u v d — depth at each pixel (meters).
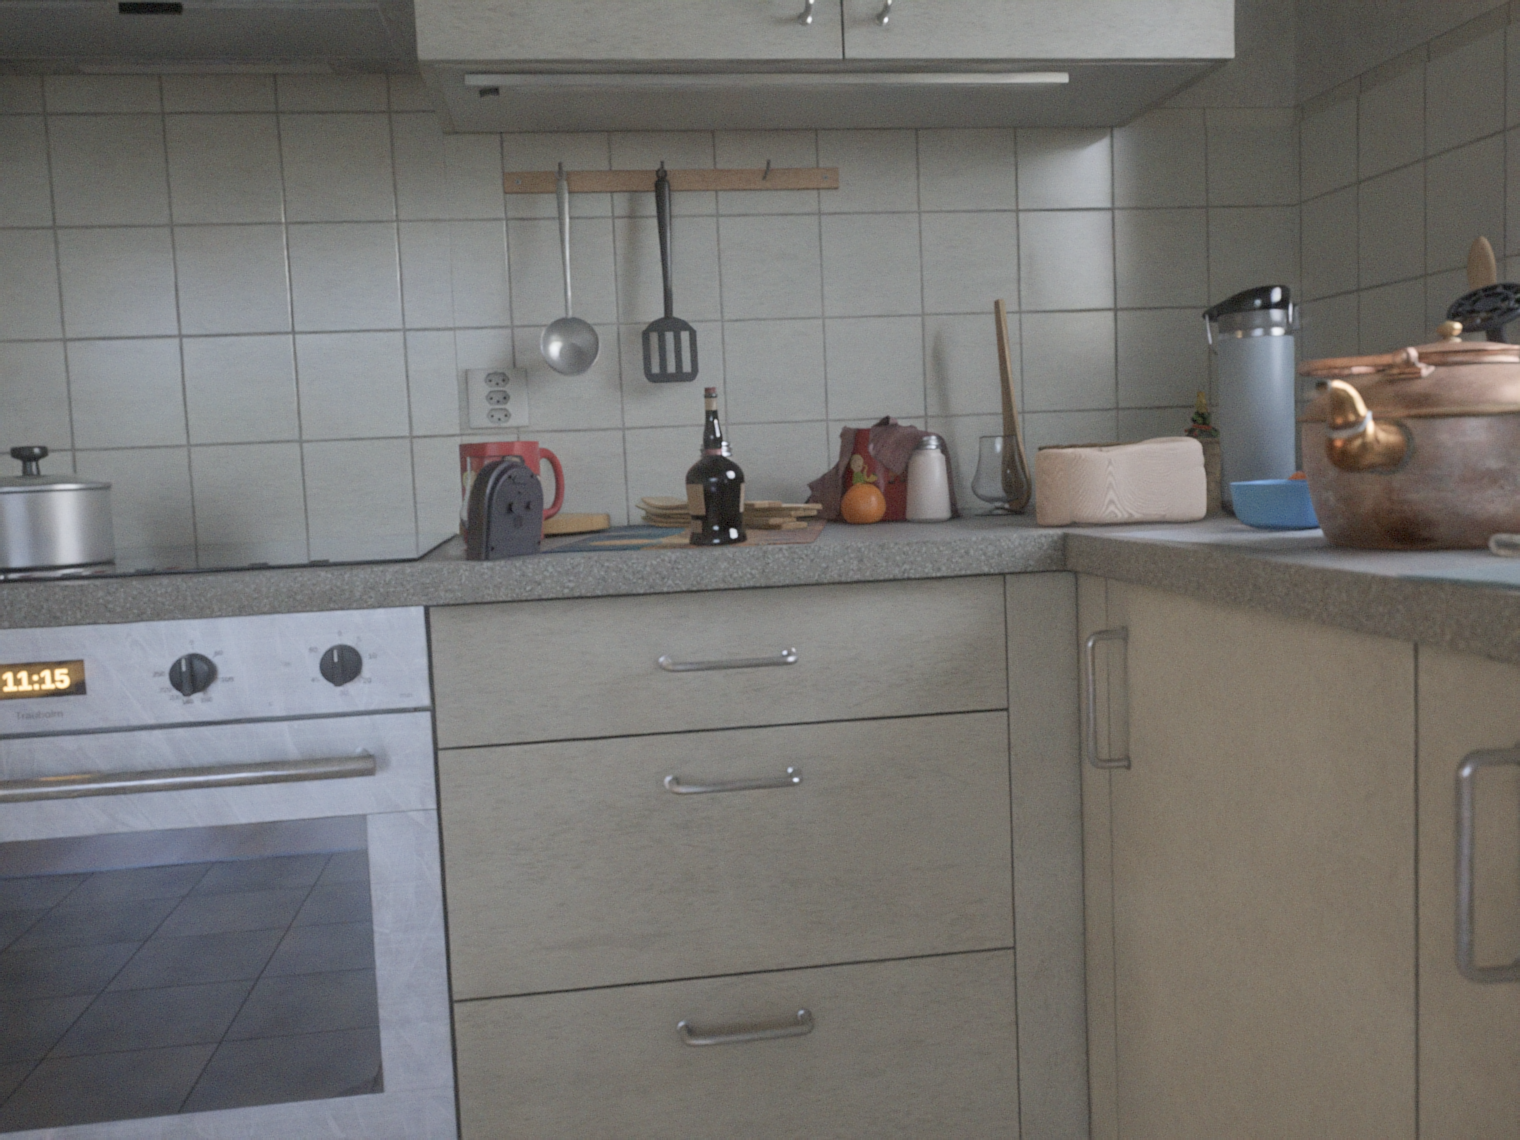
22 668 1.290
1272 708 1.045
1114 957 1.392
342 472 1.891
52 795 1.247
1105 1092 1.433
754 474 1.974
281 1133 1.359
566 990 1.396
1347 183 1.919
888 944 1.436
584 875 1.384
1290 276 2.070
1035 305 2.016
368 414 1.891
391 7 1.593
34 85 1.798
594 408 1.934
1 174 1.800
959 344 2.004
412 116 1.869
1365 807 0.928
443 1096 1.380
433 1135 1.381
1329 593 0.922
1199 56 1.670
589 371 1.930
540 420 1.925
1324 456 1.068
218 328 1.854
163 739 1.315
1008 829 1.445
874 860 1.427
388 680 1.341
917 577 1.390
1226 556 1.064
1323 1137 1.005
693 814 1.395
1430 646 0.848
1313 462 1.087
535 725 1.365
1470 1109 0.833
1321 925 0.992
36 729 1.297
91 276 1.826
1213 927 1.164
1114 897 1.380
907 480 1.771
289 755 1.333
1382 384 1.035
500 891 1.372
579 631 1.364
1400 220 1.804
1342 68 1.933
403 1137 1.377
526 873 1.375
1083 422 2.040
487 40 1.549
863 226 1.970
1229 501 1.524
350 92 1.856
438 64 1.562
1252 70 2.047
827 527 1.679
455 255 1.891
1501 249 1.614
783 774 1.406
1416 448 1.000
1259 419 1.493
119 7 1.541
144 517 1.858
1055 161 2.004
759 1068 1.425
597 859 1.384
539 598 1.337
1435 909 0.857
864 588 1.403
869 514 1.698
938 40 1.623
